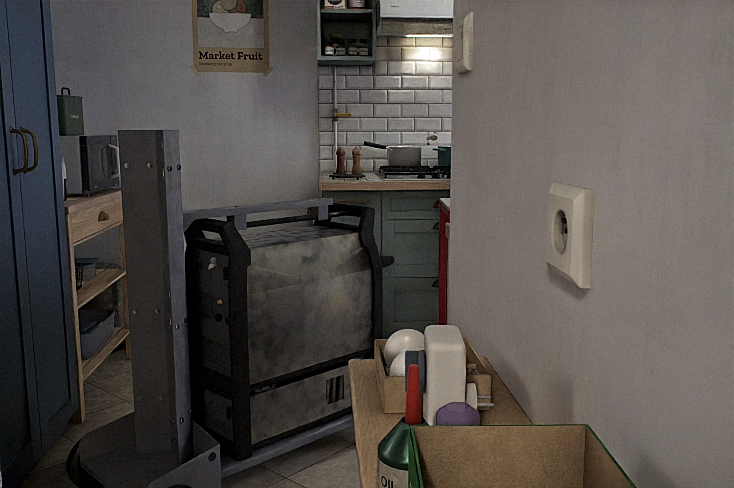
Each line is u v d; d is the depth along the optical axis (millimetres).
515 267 808
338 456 2474
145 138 2075
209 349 2275
